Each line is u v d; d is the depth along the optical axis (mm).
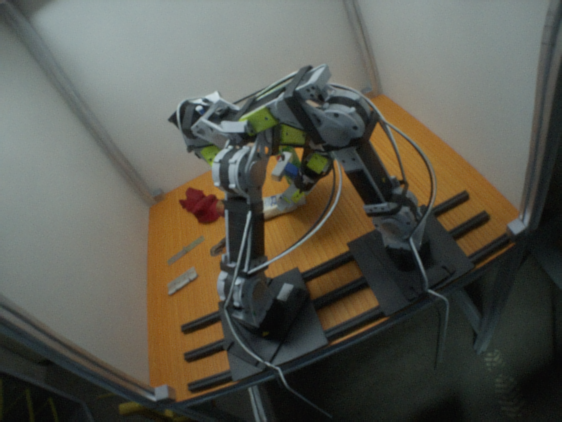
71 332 618
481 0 508
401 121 1134
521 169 651
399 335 1519
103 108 1088
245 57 1118
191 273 1007
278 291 814
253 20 1039
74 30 885
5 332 449
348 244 843
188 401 744
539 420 1008
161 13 944
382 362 1461
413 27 807
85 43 925
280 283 828
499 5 475
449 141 956
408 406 1269
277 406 1492
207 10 980
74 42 910
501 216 742
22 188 646
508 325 1304
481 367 1241
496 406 1101
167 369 808
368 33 1110
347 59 1207
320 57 1180
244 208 630
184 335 867
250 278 656
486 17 522
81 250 794
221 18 1009
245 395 1587
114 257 940
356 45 1177
